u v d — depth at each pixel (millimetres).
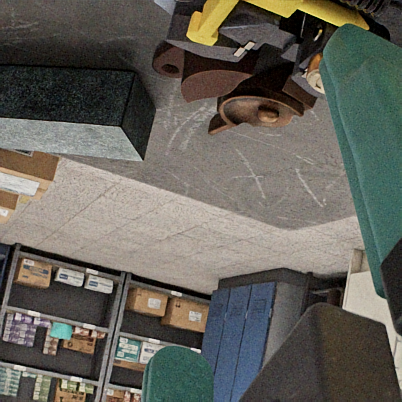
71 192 3409
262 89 214
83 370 5870
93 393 5910
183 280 5549
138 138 256
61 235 4572
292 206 374
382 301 3205
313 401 56
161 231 3949
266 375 68
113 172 368
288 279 4346
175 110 270
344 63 110
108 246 4677
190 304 5992
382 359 61
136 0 189
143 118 257
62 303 5788
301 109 221
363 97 96
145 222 3796
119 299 5587
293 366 62
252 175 335
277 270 4392
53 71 241
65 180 3205
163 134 299
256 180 341
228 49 162
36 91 241
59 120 238
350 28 118
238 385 4424
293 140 281
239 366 4474
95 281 5543
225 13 141
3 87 243
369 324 64
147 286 5722
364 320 64
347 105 101
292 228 420
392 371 61
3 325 5515
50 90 240
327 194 343
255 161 314
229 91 207
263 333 4282
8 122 245
